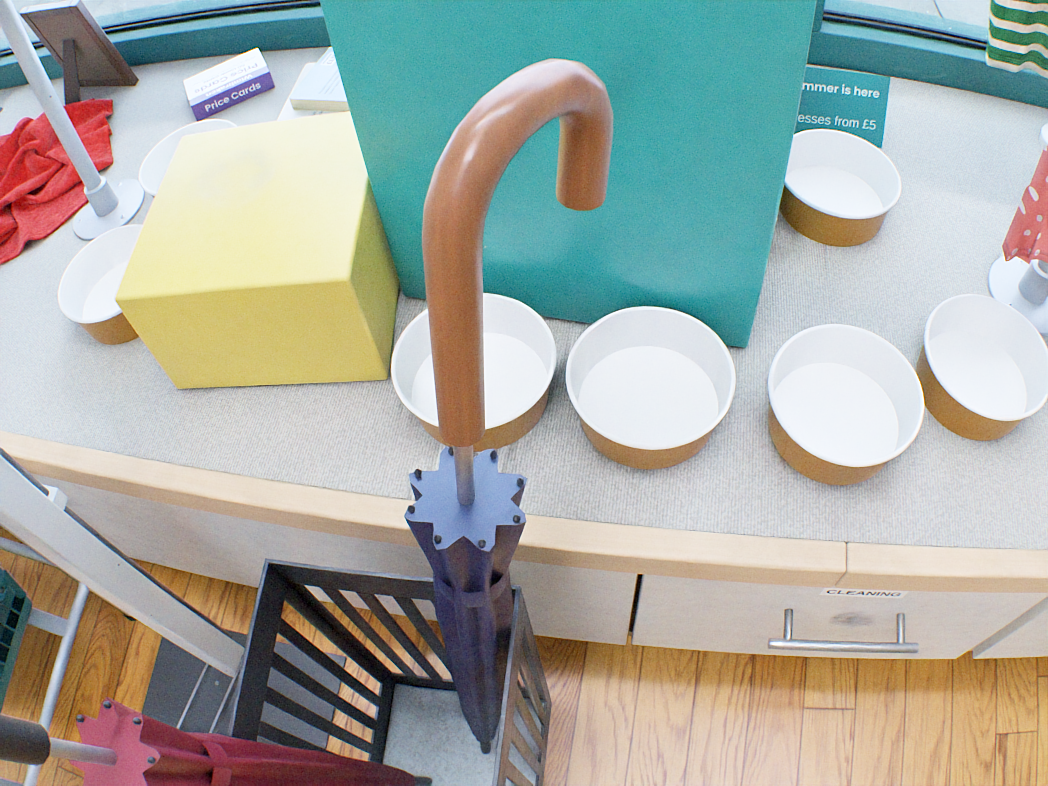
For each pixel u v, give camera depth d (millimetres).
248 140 777
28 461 768
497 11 519
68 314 799
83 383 817
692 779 916
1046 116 976
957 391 717
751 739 937
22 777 928
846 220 802
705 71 520
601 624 894
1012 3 602
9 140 1031
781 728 941
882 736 914
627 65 534
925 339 695
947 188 890
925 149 933
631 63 531
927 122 966
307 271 660
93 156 1046
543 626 936
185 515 828
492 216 703
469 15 527
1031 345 699
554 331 805
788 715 950
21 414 800
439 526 423
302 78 1065
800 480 691
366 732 981
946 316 736
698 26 491
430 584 598
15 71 1228
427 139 641
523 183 659
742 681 984
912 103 990
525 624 629
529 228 705
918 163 918
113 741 359
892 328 776
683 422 725
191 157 773
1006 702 908
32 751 283
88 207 987
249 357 746
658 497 695
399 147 656
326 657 740
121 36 1176
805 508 676
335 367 760
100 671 1035
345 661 1036
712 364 735
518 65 557
